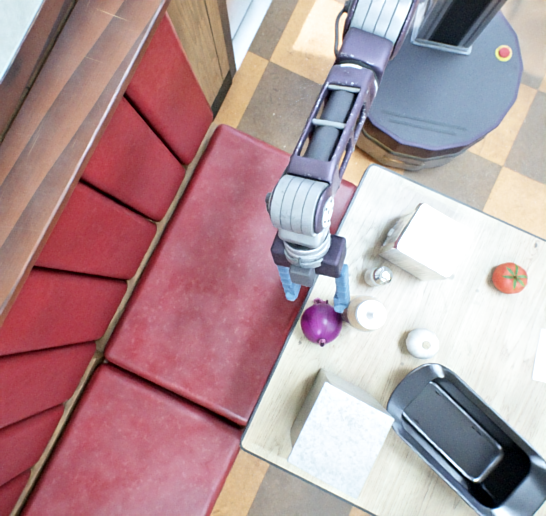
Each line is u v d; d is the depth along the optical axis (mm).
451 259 774
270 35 1731
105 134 771
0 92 656
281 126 1700
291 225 561
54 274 833
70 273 901
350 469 705
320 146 588
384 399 880
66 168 693
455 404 878
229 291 1187
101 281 1019
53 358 959
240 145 1222
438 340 849
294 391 881
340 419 711
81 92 704
